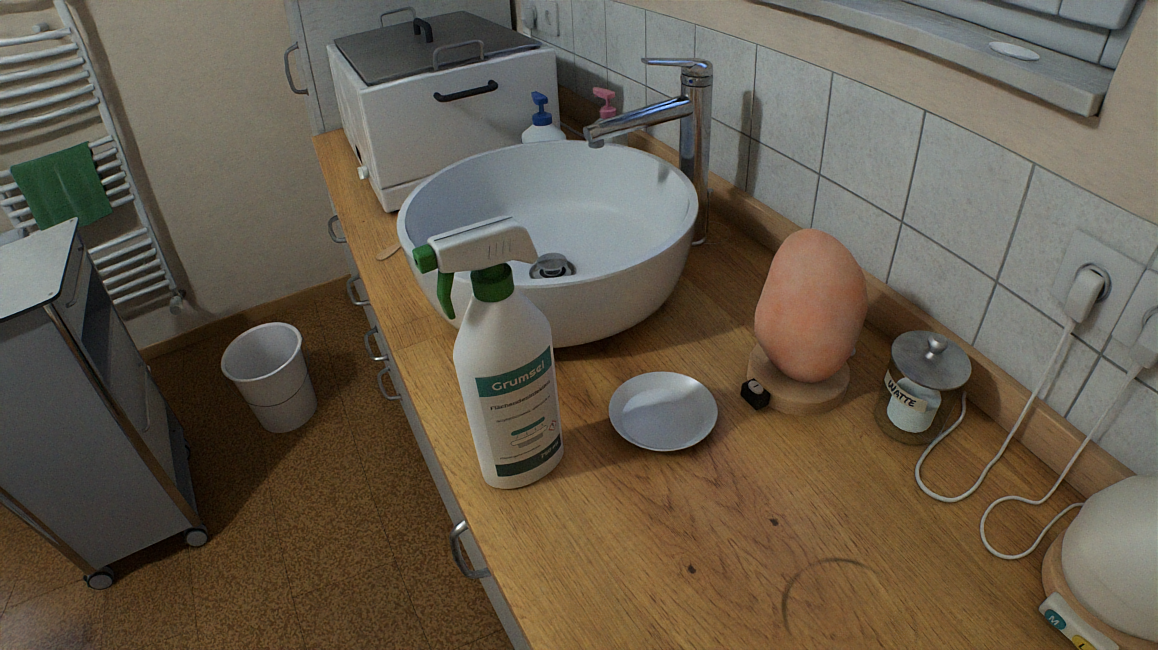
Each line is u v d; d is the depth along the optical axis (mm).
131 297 1936
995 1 598
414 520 1613
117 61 1596
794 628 492
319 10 1326
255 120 1964
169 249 2025
